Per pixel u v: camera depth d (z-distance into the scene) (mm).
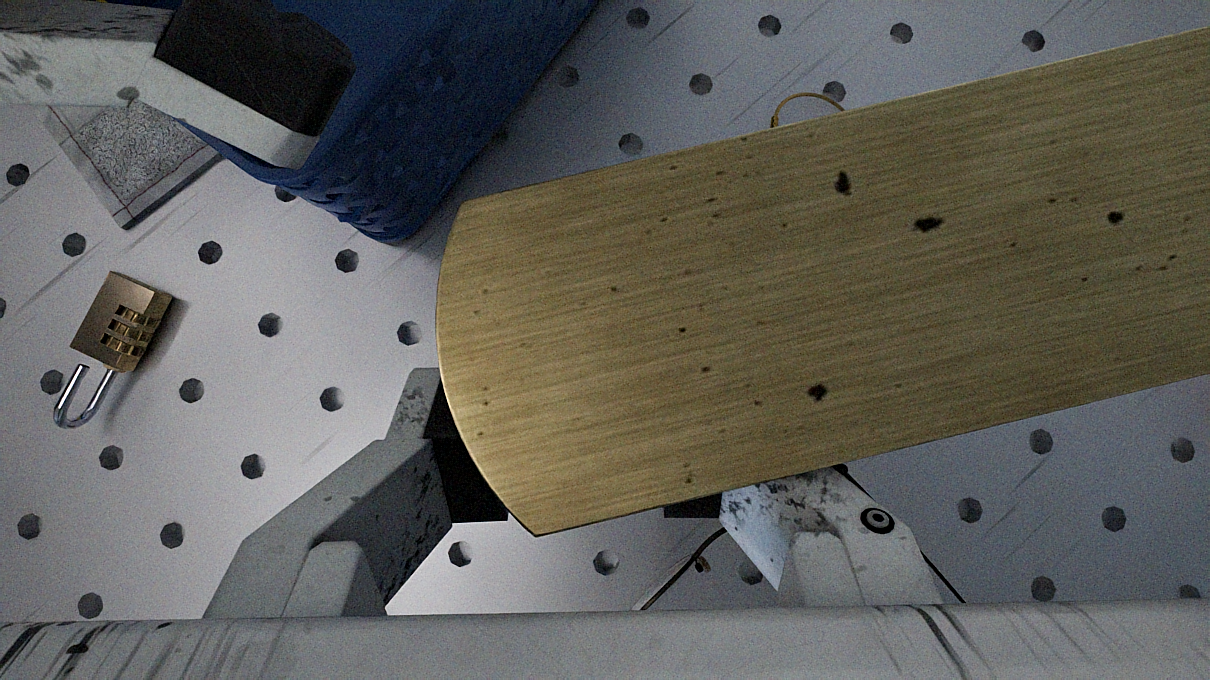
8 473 331
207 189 348
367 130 242
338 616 60
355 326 339
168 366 337
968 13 360
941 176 81
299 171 226
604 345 79
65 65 65
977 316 78
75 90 67
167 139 347
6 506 329
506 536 327
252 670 53
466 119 311
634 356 78
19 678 53
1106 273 79
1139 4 361
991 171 81
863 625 56
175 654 55
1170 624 56
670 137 352
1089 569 326
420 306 341
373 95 229
